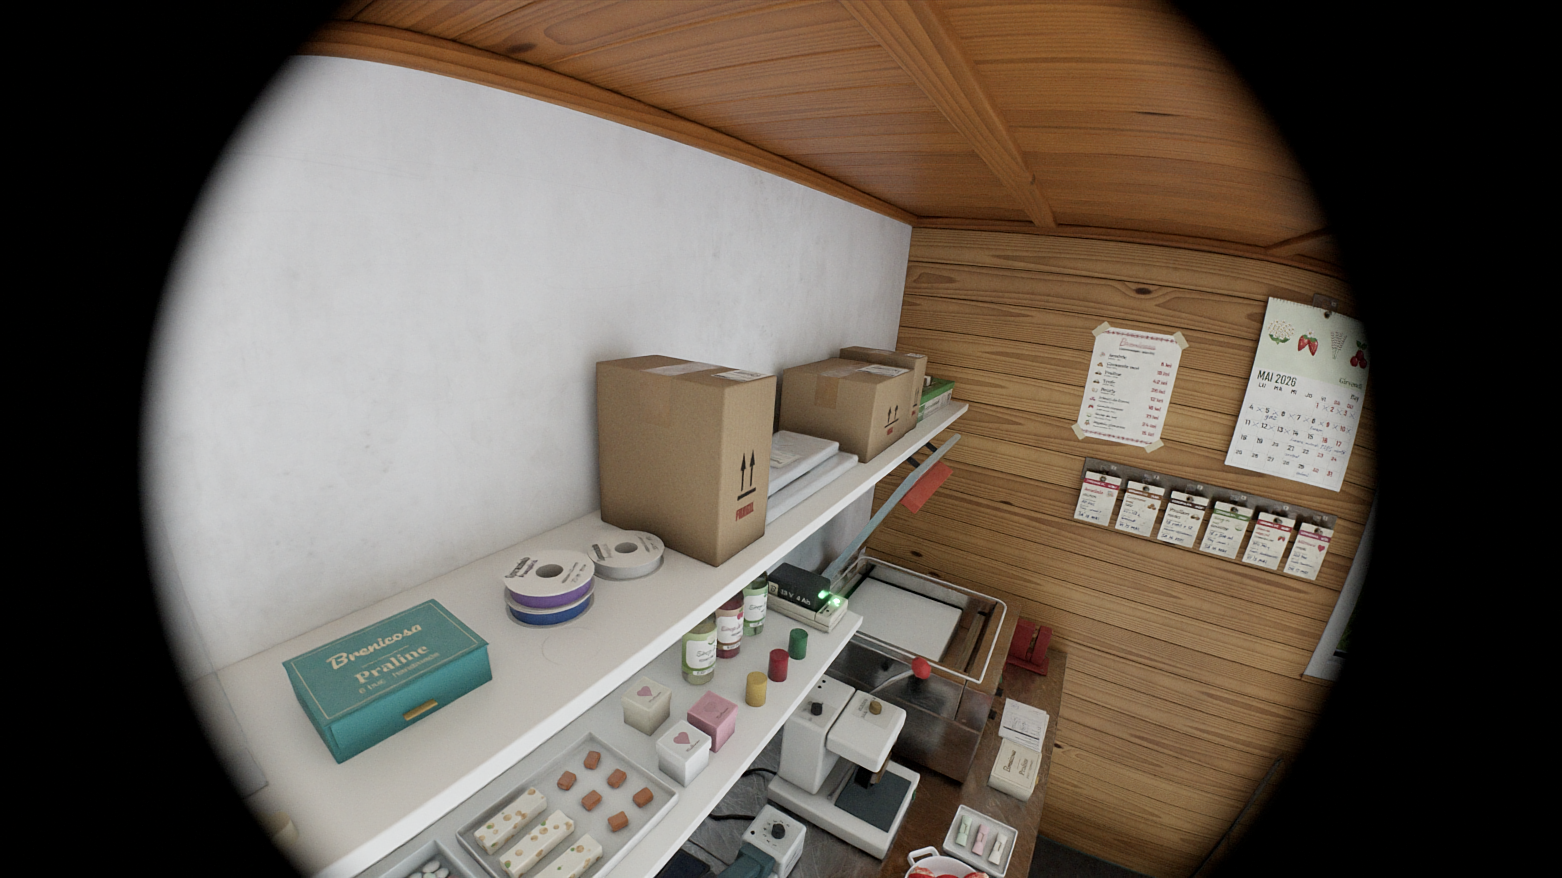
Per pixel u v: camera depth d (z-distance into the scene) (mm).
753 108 622
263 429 383
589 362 660
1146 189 794
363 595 483
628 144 626
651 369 603
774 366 1049
